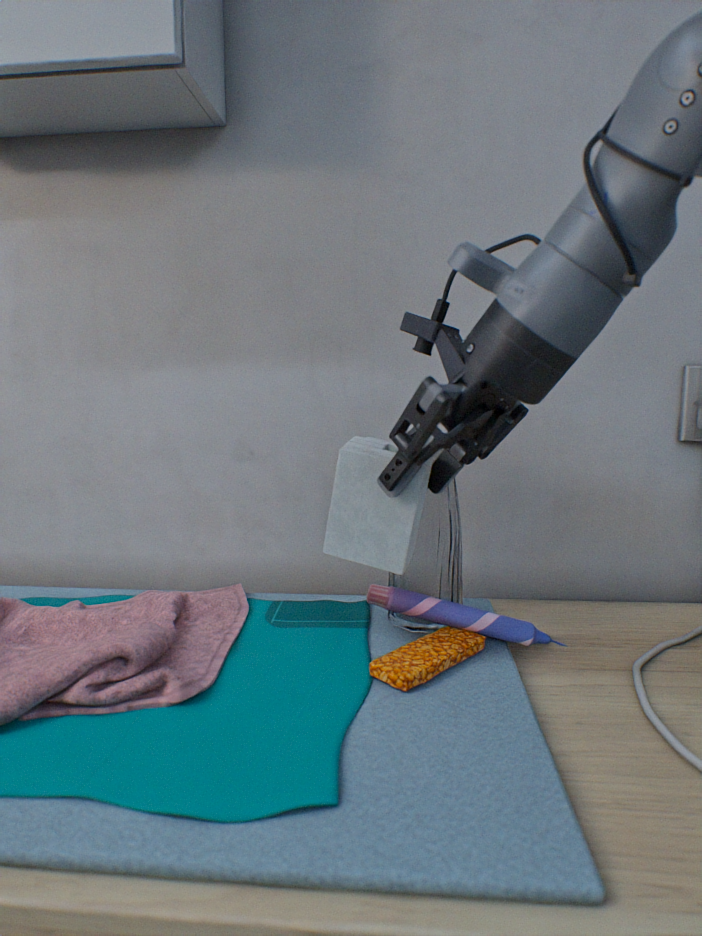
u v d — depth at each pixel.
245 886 0.314
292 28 0.656
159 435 0.738
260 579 0.755
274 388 0.717
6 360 0.740
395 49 0.650
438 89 0.653
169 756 0.402
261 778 0.380
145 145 0.688
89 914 0.301
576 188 0.656
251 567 0.753
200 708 0.463
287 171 0.679
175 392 0.728
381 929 0.289
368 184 0.674
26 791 0.367
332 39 0.654
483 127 0.655
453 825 0.341
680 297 0.664
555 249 0.388
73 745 0.416
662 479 0.695
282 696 0.478
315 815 0.350
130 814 0.351
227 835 0.335
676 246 0.656
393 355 0.700
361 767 0.394
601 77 0.637
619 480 0.699
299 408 0.718
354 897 0.307
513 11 0.635
